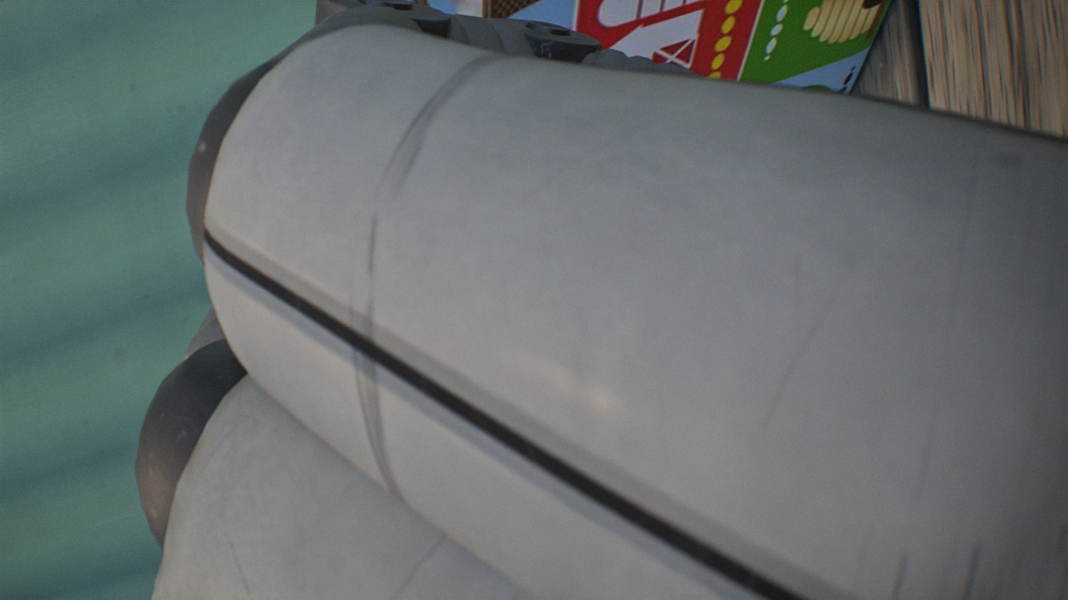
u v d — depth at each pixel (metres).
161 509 0.057
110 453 0.548
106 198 0.528
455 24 0.089
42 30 0.497
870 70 0.318
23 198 0.513
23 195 0.512
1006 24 0.238
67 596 0.564
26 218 0.520
